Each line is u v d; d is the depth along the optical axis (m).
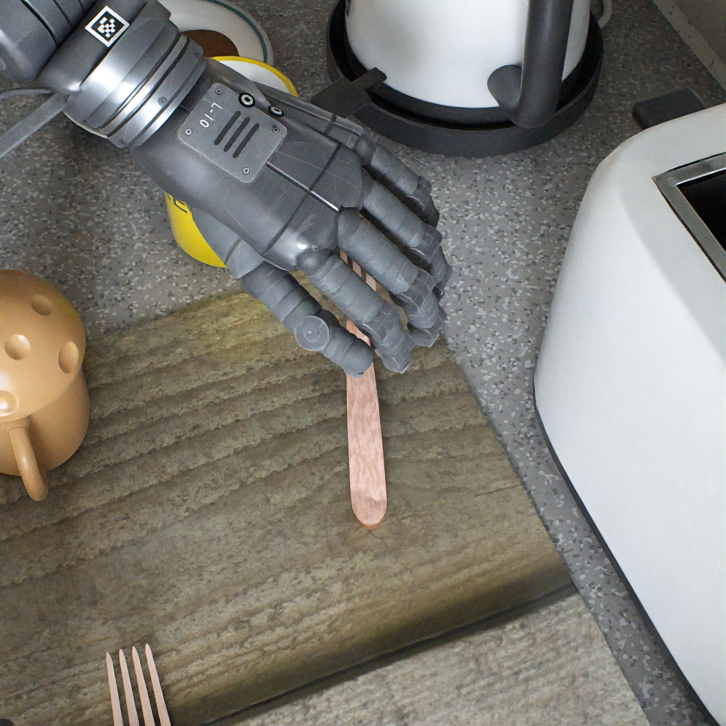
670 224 0.535
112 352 0.726
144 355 0.725
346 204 0.587
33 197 0.795
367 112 0.817
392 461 0.687
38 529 0.663
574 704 0.611
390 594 0.644
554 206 0.792
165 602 0.641
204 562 0.653
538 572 0.651
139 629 0.633
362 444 0.678
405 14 0.757
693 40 0.874
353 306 0.594
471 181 0.803
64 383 0.615
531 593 0.644
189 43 0.583
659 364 0.533
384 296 0.748
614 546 0.636
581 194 0.797
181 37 0.581
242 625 0.634
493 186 0.800
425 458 0.688
